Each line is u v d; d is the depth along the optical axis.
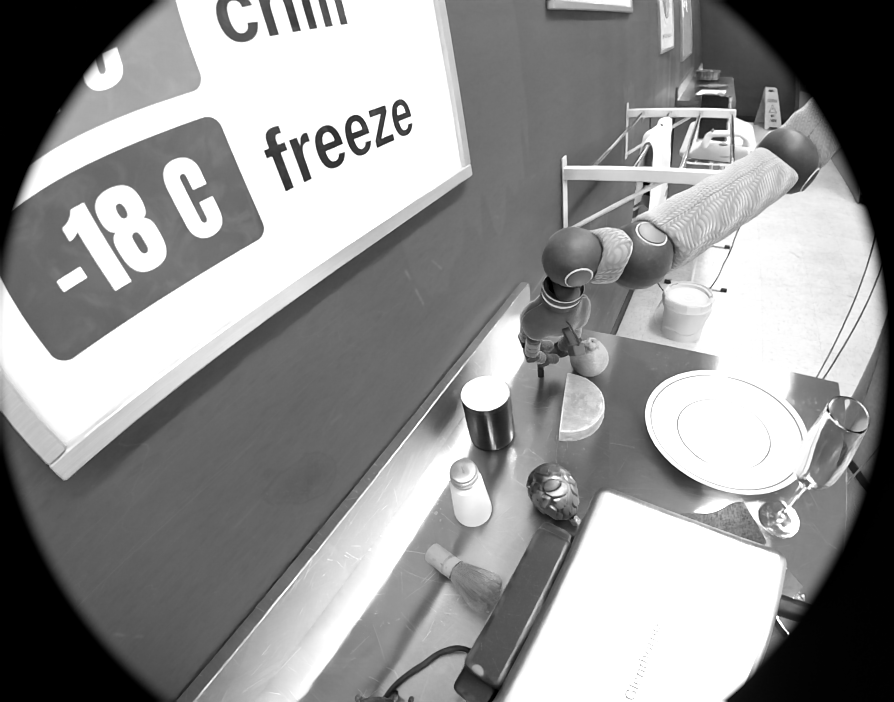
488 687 0.342
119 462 0.284
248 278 0.339
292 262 0.373
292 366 0.413
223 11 0.258
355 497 0.523
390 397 0.569
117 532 0.289
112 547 0.286
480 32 0.554
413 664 0.436
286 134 0.335
